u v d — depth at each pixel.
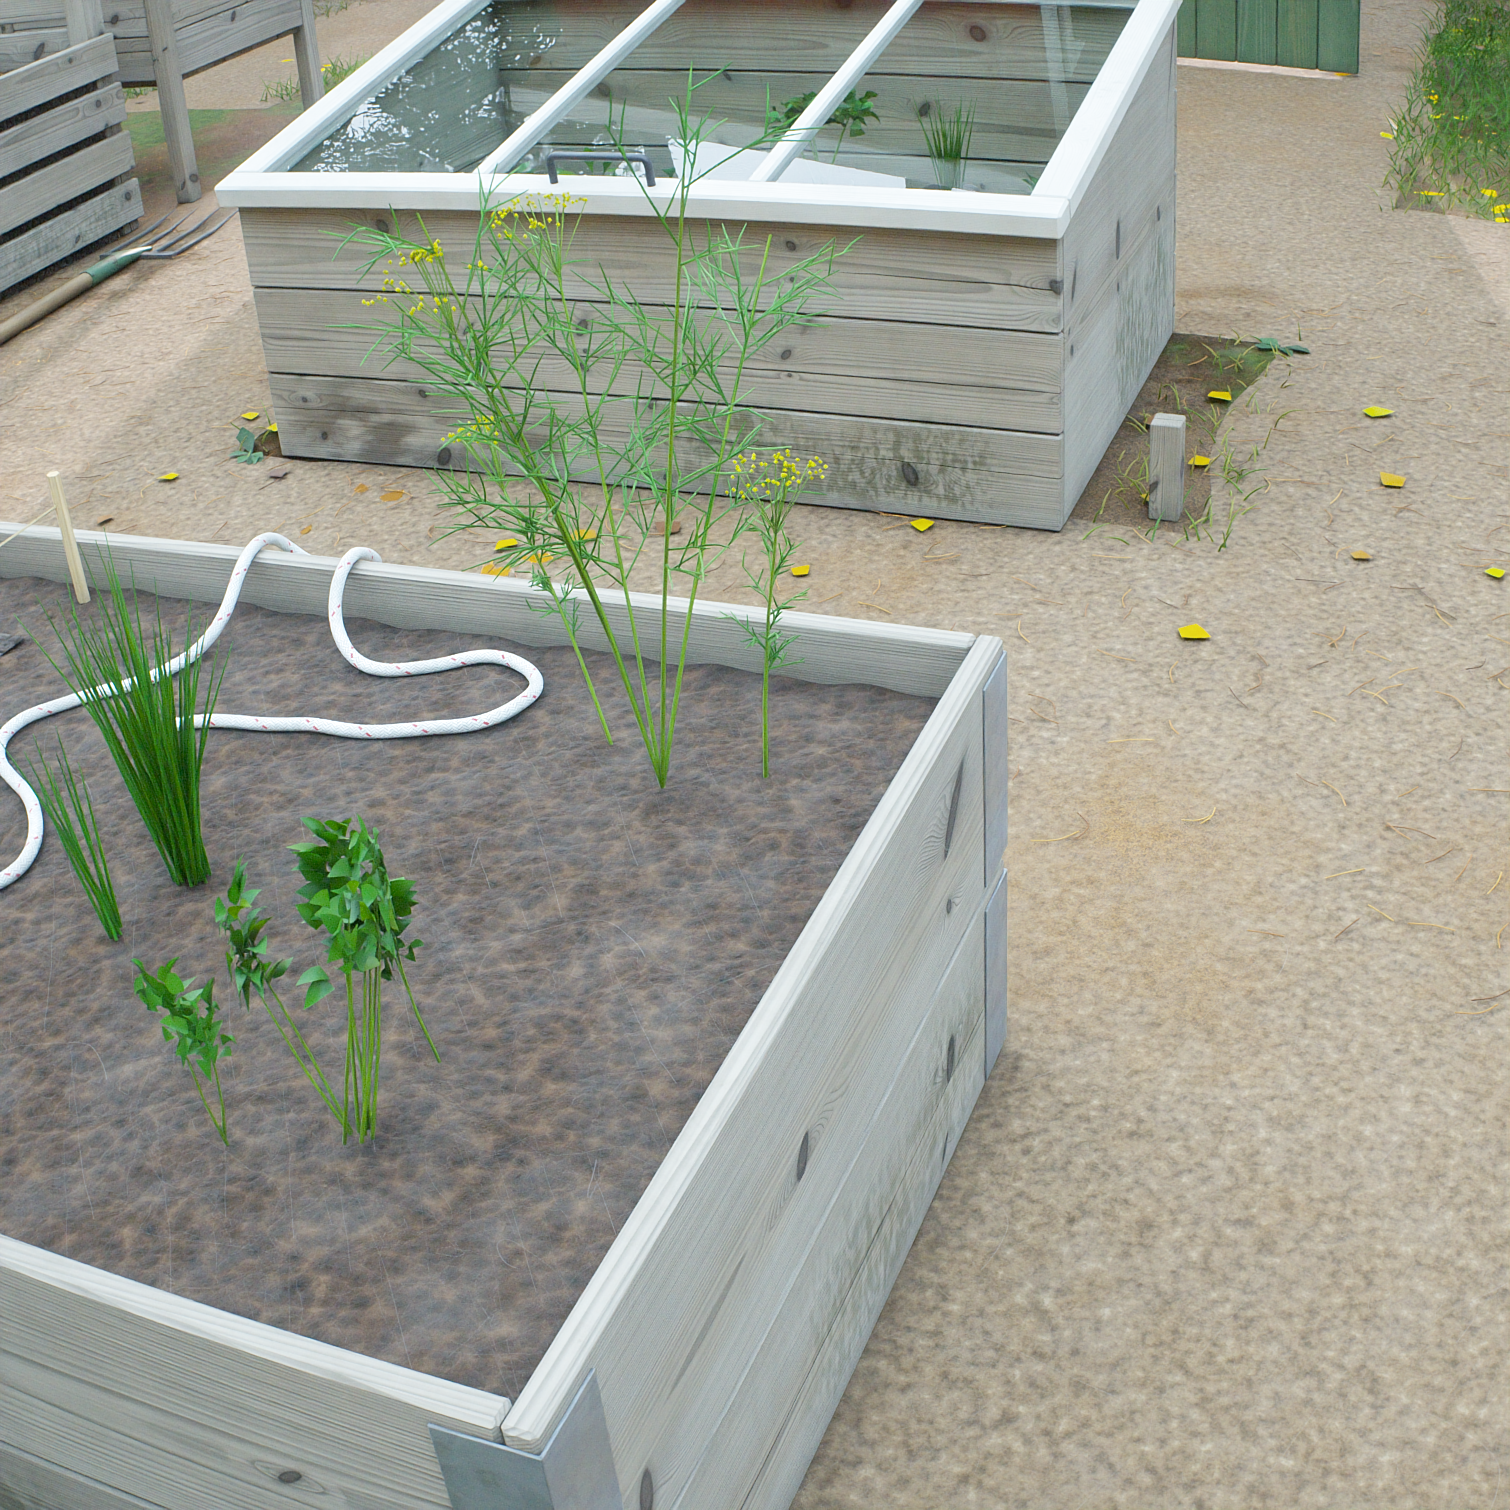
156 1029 1.253
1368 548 2.503
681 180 1.091
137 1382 1.020
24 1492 1.176
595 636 1.636
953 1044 1.561
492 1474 0.927
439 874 1.386
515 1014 1.249
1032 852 1.984
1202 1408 1.377
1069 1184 1.586
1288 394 2.951
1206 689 2.229
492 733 1.545
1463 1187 1.540
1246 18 4.771
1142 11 2.795
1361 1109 1.631
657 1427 1.052
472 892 1.365
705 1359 1.111
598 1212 1.094
